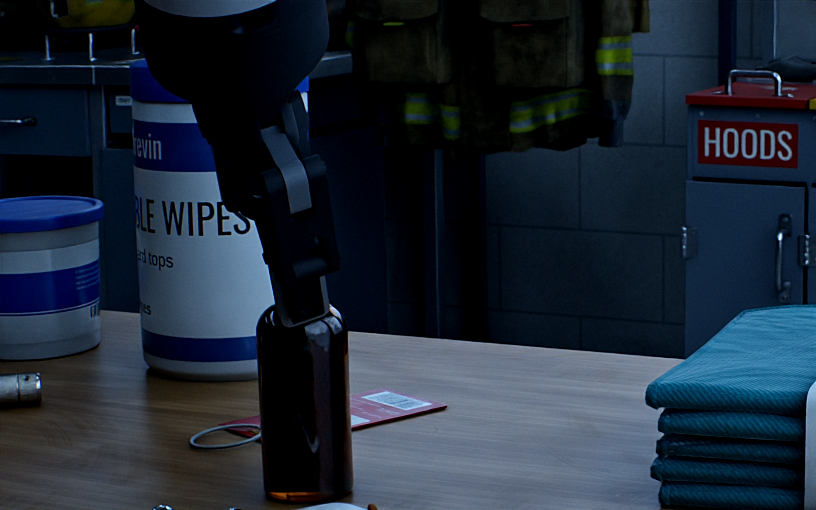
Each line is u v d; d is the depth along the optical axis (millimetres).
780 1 4259
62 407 1121
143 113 1160
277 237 763
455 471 1005
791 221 3766
